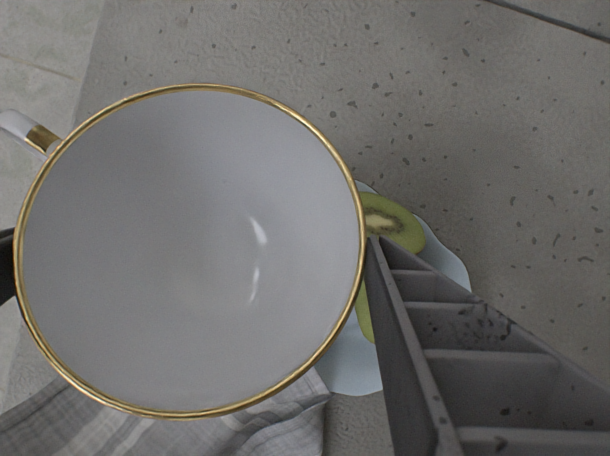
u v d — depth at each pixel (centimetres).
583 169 24.5
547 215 24.9
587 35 24.4
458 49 24.4
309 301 12.8
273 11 24.9
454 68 24.5
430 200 25.3
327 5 24.7
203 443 22.4
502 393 5.7
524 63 24.2
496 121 24.6
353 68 24.9
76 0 105.1
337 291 11.6
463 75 24.5
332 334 9.7
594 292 25.1
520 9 24.2
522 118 24.5
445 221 25.4
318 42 24.9
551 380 5.6
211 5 25.1
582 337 25.5
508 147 24.7
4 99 108.9
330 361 24.6
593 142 24.3
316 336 11.0
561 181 24.7
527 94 24.3
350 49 24.8
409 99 24.8
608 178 24.4
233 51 25.3
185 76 25.6
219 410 8.9
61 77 107.3
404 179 25.3
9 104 109.0
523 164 24.7
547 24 23.9
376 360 24.3
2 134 109.9
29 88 108.2
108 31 25.7
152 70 25.8
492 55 24.3
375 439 27.0
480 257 25.4
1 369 116.7
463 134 24.8
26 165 110.2
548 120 24.4
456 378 5.7
